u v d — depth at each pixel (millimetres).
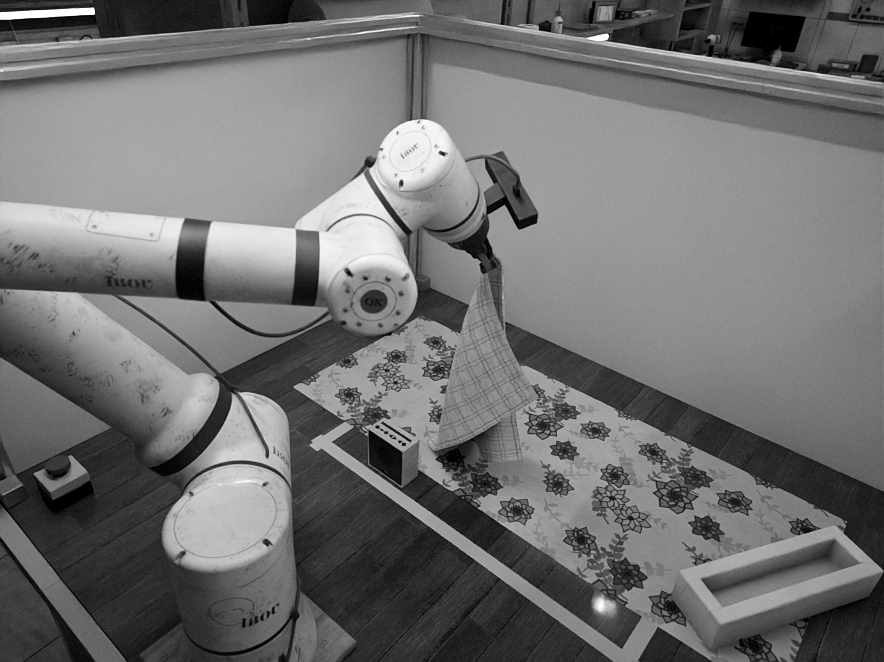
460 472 1338
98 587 1080
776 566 1131
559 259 1651
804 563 1156
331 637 1008
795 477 1375
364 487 1292
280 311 1660
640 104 1368
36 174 1109
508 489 1303
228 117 1344
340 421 1456
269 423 1031
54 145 1113
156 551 1144
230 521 834
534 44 1438
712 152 1312
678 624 1070
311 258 697
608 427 1481
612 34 3903
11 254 618
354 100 1589
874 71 5496
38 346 803
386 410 1494
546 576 1136
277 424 1049
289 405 1495
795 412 1407
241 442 960
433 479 1318
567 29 3158
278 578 845
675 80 1305
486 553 1171
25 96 1054
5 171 1072
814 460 1422
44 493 1214
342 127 1591
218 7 1869
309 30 1369
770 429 1459
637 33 4184
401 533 1200
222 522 832
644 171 1418
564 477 1340
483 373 1182
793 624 1082
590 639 1041
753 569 1108
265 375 1587
